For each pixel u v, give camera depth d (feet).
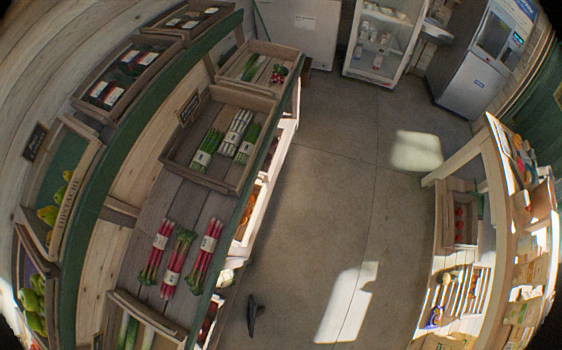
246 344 2.677
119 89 1.276
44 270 0.518
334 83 5.791
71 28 0.839
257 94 2.239
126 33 1.704
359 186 4.122
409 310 2.630
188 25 1.786
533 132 2.443
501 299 0.580
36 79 0.666
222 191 1.706
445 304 2.046
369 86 5.687
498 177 1.449
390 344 2.304
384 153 4.467
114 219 1.442
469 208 2.766
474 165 4.001
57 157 1.102
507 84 2.337
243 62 2.863
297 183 4.275
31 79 0.590
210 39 2.078
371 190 4.050
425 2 2.351
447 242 2.520
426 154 4.352
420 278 2.938
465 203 2.933
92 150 1.057
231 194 1.918
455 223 2.796
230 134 2.087
